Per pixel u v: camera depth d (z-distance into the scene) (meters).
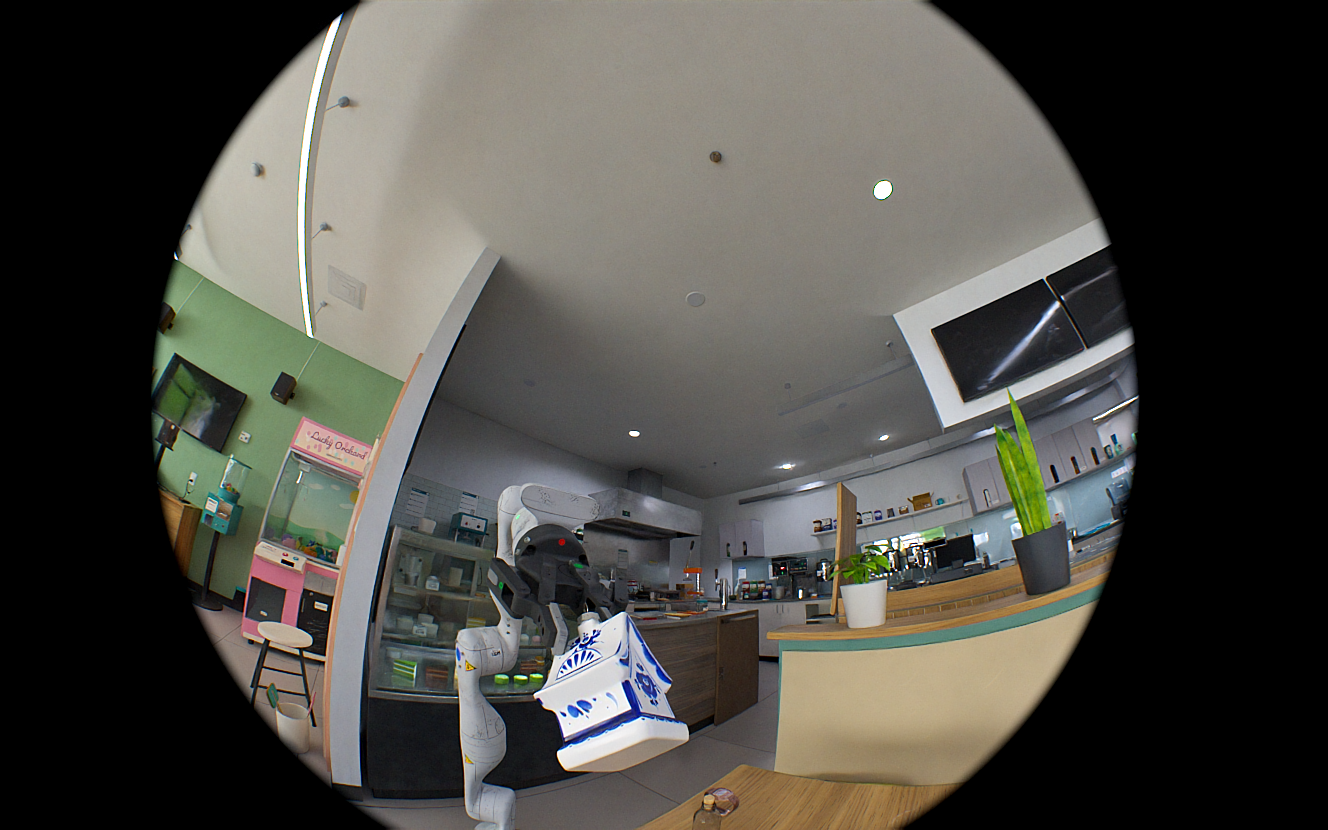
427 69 0.867
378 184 1.347
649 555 5.147
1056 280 1.022
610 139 1.292
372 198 1.417
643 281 2.085
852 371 2.745
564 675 0.145
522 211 1.636
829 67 0.859
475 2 0.644
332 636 0.789
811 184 1.391
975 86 0.644
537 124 1.208
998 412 1.373
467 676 0.405
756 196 1.505
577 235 1.790
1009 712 0.282
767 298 2.129
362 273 1.918
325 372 2.590
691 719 1.660
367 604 0.848
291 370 2.290
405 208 1.524
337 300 2.128
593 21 0.798
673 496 6.107
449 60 0.858
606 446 4.505
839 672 0.686
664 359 2.796
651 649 1.700
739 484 5.794
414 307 2.277
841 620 1.587
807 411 3.423
